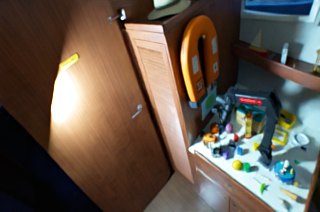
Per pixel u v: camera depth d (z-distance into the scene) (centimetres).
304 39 93.2
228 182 99.6
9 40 69.6
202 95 102.4
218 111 102.7
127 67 117.1
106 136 118.7
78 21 87.2
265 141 86.5
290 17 96.7
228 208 123.1
